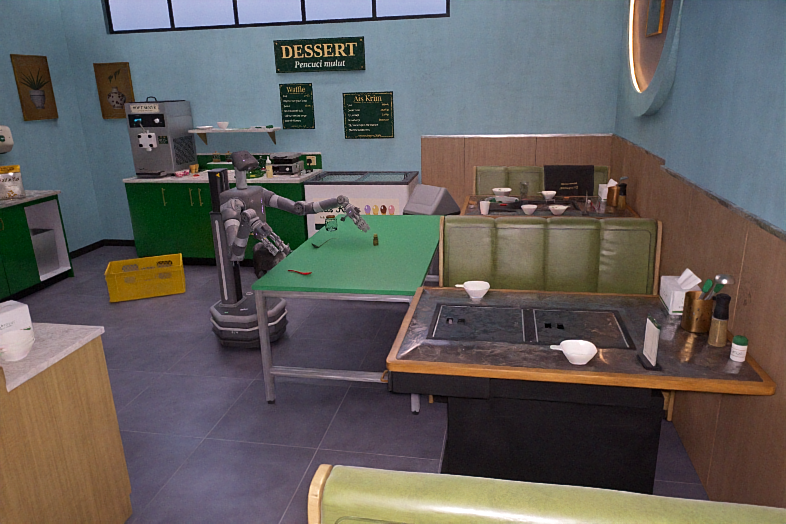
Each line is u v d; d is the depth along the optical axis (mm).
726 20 2369
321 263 3282
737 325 2123
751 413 1985
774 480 1808
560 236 3249
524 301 2514
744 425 2039
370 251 3489
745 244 2077
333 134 5658
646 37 4056
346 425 2946
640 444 2160
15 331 1954
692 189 2675
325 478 1180
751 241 2024
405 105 5444
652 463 2175
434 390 2008
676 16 3112
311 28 5393
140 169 5611
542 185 5277
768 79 1972
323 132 5670
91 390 2110
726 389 1799
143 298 4839
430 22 5182
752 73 2103
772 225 1893
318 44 5399
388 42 5301
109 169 6237
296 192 5211
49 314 4549
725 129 2346
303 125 5662
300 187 5189
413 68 5329
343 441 2815
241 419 3028
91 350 2104
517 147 5348
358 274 3072
